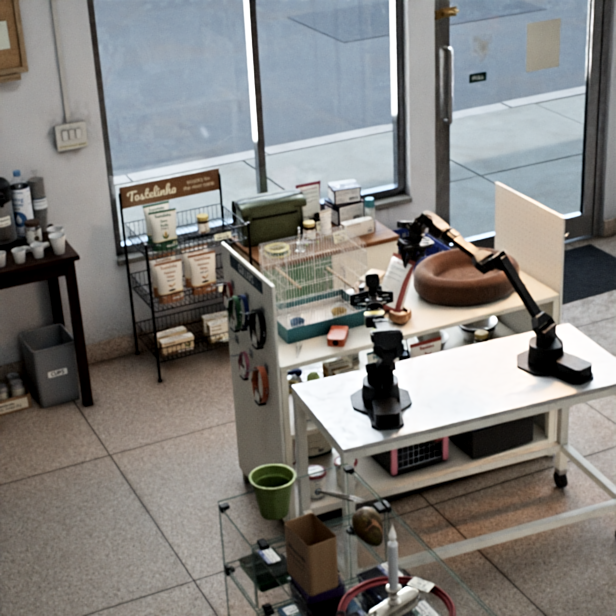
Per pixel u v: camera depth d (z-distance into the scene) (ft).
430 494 17.350
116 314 21.104
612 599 15.225
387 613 9.728
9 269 18.512
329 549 10.023
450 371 15.453
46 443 18.991
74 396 20.070
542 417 18.169
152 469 18.225
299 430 15.472
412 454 17.630
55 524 17.128
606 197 24.594
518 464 17.905
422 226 15.854
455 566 15.926
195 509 17.289
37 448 18.877
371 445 14.116
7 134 19.251
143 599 15.631
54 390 19.868
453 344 17.964
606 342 21.012
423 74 21.905
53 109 19.409
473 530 16.577
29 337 20.127
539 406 14.755
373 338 13.737
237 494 17.563
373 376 14.702
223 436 18.936
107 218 20.422
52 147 19.618
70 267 18.949
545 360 15.304
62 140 19.534
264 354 15.828
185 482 17.888
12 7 18.566
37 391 19.887
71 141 19.600
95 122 19.762
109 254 20.662
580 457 16.736
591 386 14.975
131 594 15.728
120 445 18.844
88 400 19.880
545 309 17.410
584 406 19.227
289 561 10.305
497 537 15.291
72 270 18.980
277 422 15.949
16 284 18.725
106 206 20.341
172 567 16.173
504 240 17.961
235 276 16.151
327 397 15.030
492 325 18.125
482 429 17.345
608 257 23.993
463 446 17.634
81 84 19.452
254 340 15.634
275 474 11.174
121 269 20.848
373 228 21.270
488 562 15.967
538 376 15.245
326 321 16.205
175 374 20.715
